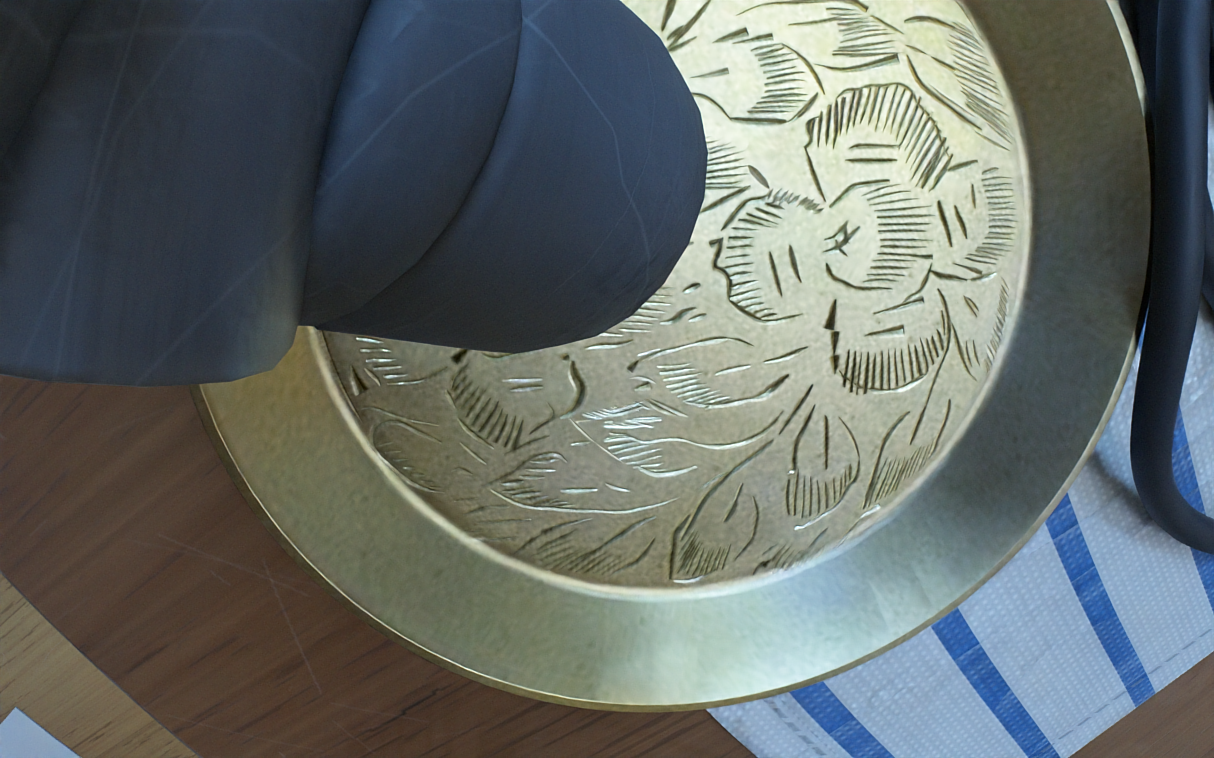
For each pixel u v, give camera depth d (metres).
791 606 0.096
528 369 0.086
